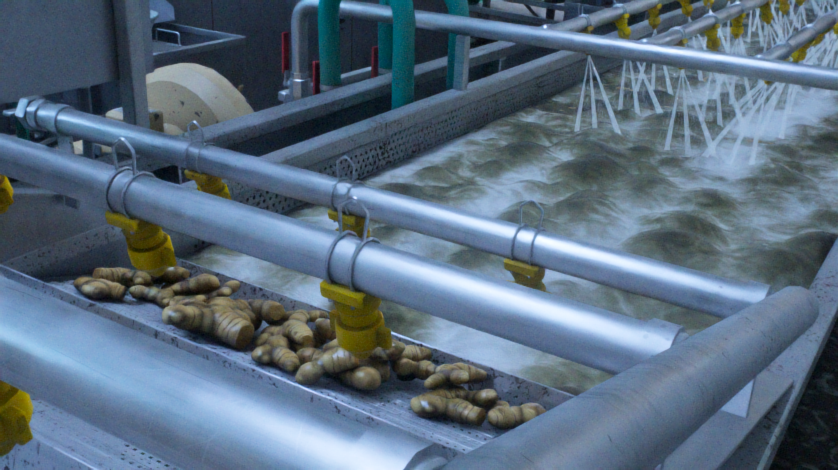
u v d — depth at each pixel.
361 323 0.587
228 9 4.075
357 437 0.247
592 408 0.305
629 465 0.299
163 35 3.630
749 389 0.748
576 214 1.593
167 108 1.848
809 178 1.872
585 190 1.706
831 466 1.046
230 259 1.371
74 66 1.371
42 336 0.296
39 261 1.168
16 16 1.272
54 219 1.173
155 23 3.628
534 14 7.364
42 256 1.170
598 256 0.776
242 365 0.864
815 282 1.162
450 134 2.034
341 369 0.957
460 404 0.928
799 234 1.556
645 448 0.315
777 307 0.623
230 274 1.339
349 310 0.579
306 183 0.925
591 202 1.630
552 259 0.794
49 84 1.342
